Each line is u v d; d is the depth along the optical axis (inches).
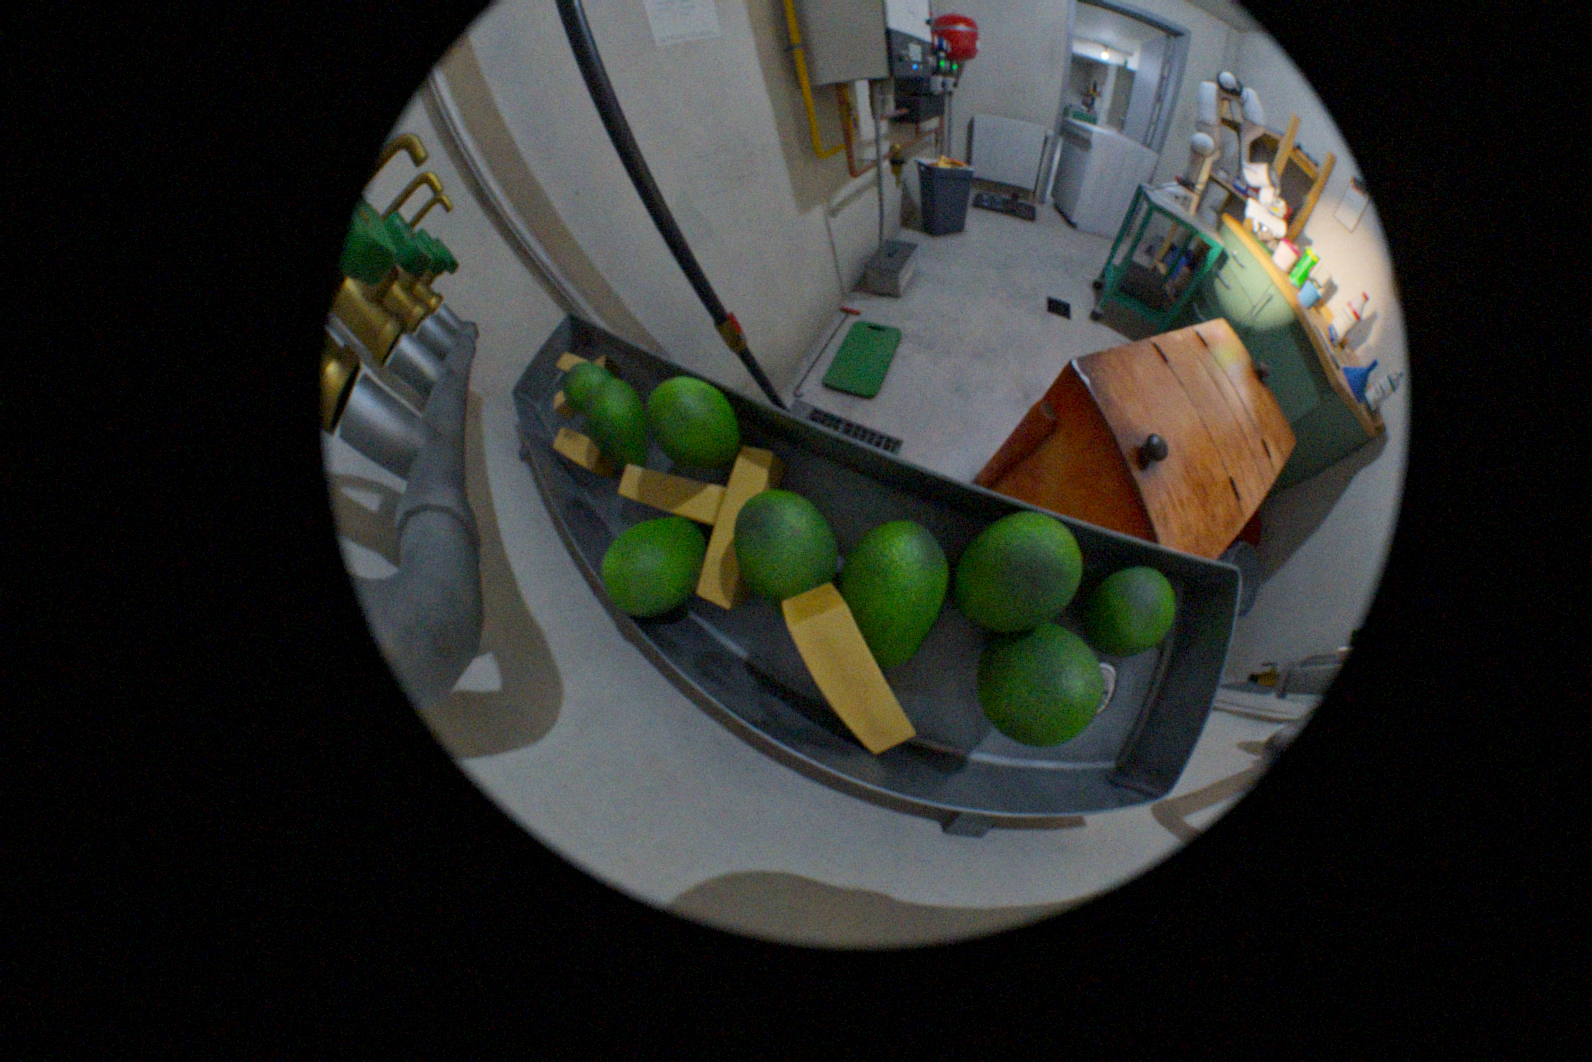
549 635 3.35
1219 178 22.30
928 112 45.24
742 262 32.17
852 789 3.61
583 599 5.83
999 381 46.37
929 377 48.24
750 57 16.92
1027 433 21.97
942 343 51.68
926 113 44.60
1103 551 5.93
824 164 37.25
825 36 17.57
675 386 6.70
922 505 8.27
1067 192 69.00
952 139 77.17
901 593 4.95
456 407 2.57
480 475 5.33
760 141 25.41
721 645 6.28
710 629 6.67
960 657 5.87
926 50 22.93
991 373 47.34
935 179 56.26
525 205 8.75
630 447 8.66
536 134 6.48
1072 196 66.49
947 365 49.10
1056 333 50.47
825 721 4.72
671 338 26.81
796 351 50.77
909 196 73.07
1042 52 37.32
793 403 48.58
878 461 7.08
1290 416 10.90
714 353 33.46
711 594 6.32
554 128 7.42
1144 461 12.39
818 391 49.20
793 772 3.76
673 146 17.25
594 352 14.61
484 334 9.15
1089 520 16.55
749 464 8.21
